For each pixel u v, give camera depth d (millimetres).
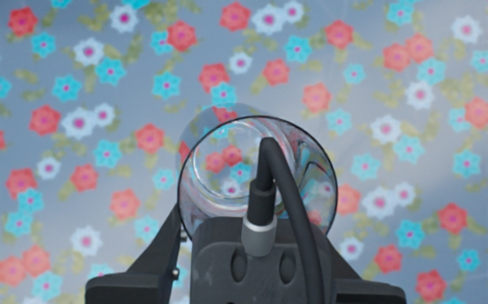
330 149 691
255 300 423
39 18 708
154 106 697
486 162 689
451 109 696
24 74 701
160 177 688
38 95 698
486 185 686
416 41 704
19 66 702
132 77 700
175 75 701
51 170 689
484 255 678
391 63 701
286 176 388
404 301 506
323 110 696
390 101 697
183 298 674
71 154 691
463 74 700
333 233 681
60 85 700
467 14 707
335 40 704
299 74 700
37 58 703
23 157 691
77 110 696
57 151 692
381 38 705
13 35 706
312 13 708
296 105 697
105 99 698
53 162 690
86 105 697
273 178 397
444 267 677
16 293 675
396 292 504
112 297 500
